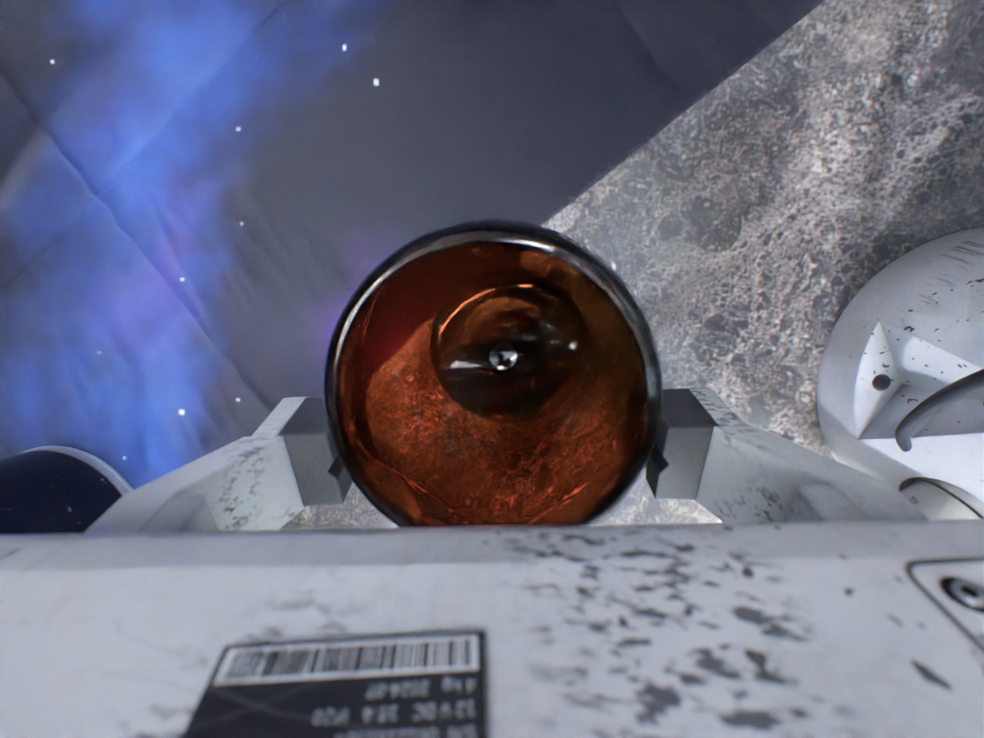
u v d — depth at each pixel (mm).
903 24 167
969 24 165
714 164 181
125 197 209
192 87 198
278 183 200
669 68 177
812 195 179
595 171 185
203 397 219
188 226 208
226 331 213
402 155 193
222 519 74
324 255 203
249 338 212
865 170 176
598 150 184
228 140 200
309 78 192
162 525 61
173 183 205
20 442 235
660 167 183
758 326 188
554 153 186
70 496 205
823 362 185
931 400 127
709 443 82
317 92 193
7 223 217
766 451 72
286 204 201
